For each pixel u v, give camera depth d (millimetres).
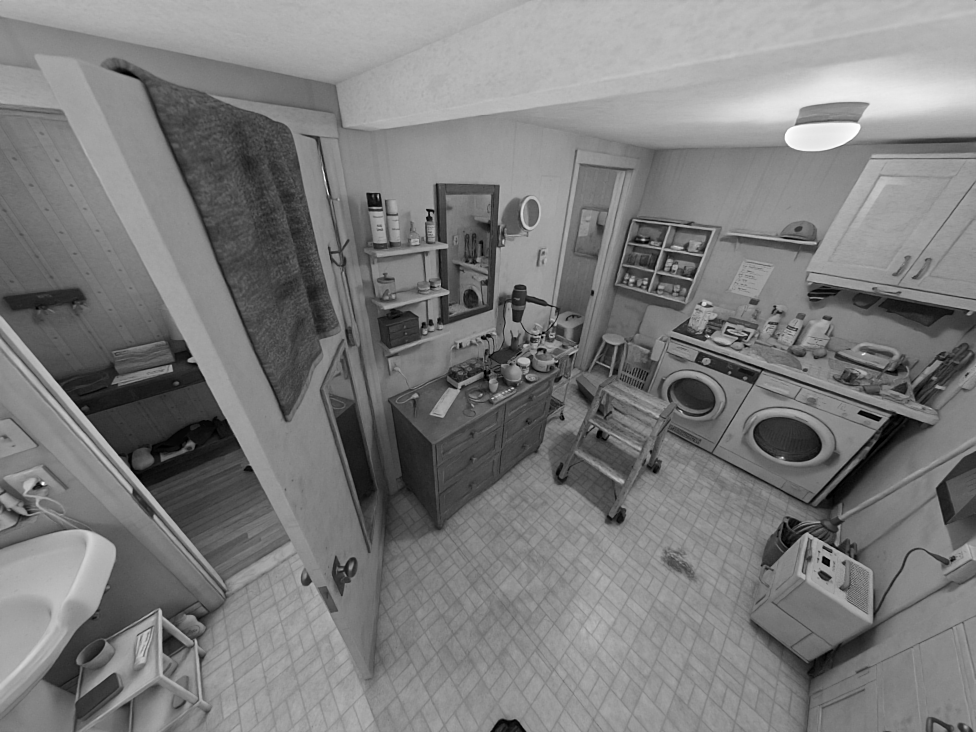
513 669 1395
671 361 2546
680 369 2513
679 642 1499
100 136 344
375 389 1664
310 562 826
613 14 431
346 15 579
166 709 1178
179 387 1989
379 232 1252
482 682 1356
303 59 823
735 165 2330
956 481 1205
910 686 975
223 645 1429
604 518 2036
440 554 1806
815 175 2061
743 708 1317
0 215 1489
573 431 2729
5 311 1607
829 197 2047
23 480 922
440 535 1901
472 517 2008
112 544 1042
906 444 1770
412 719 1257
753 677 1402
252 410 580
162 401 2194
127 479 1134
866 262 1827
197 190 458
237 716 1246
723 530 1995
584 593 1662
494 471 2080
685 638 1513
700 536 1956
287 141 806
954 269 1618
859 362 2089
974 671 843
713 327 2502
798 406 2036
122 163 359
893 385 1880
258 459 617
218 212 497
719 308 2680
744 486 2295
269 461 627
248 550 1786
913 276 1716
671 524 2018
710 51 373
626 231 2919
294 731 1218
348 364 1264
